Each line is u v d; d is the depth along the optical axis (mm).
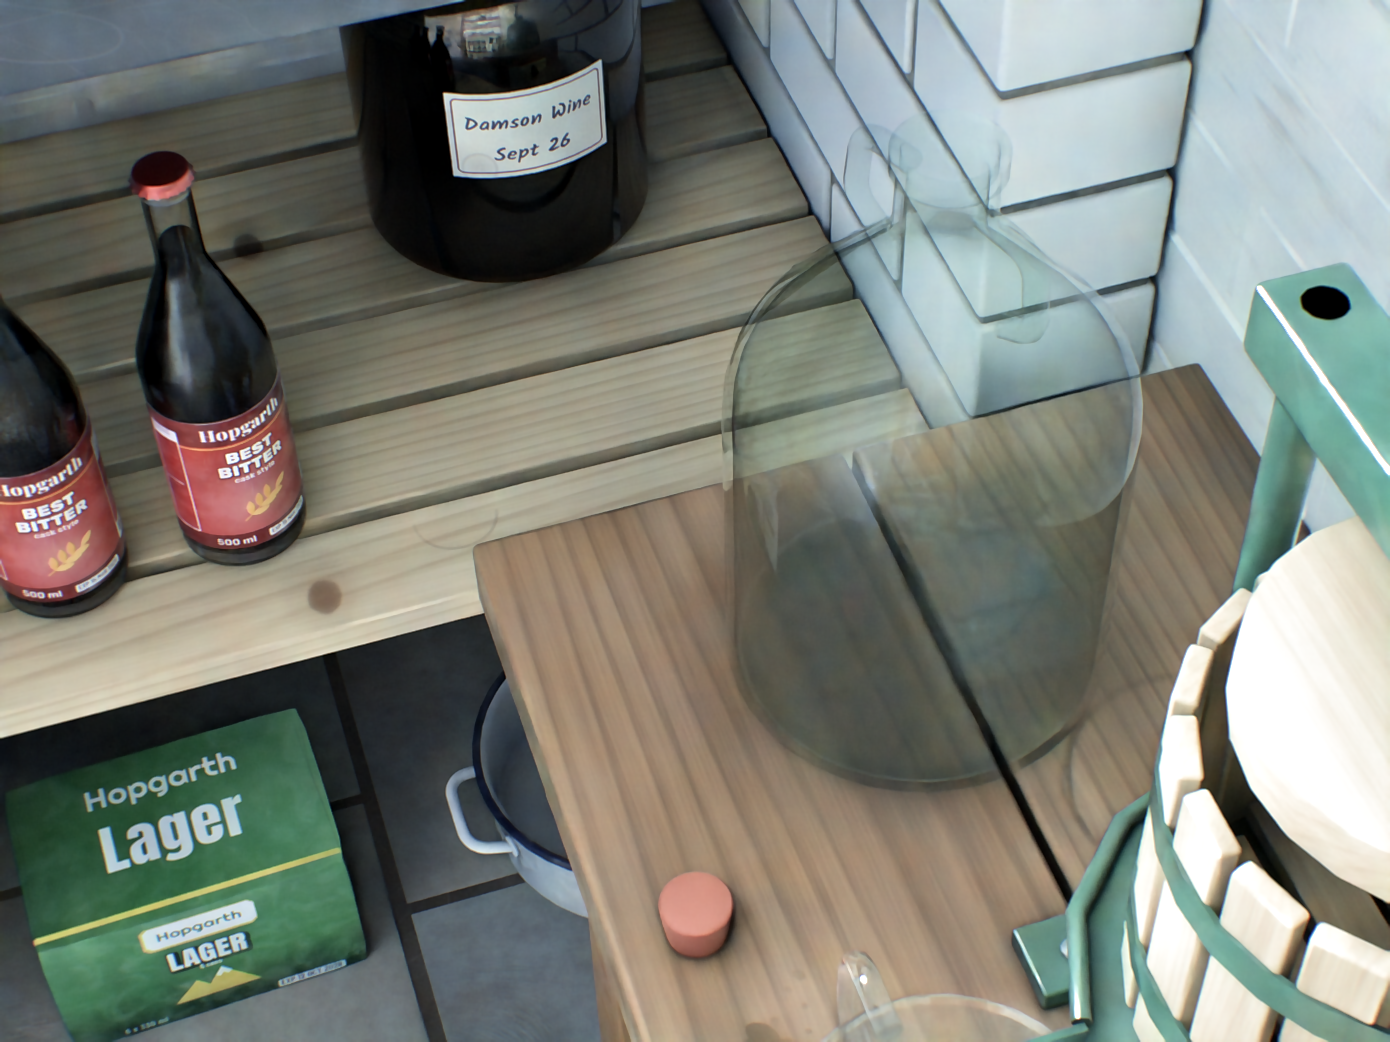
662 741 1110
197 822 1546
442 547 1325
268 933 1550
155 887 1514
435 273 1472
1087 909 871
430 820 1690
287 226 1504
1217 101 1173
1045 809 1081
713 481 1353
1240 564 854
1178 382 1257
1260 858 889
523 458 1368
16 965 1617
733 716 1119
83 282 1477
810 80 1446
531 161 1388
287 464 1287
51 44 919
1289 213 1129
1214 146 1189
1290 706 719
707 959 1033
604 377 1410
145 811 1552
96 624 1293
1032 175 1192
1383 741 710
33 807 1556
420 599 1300
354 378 1414
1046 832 1074
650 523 1199
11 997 1601
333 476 1362
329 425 1404
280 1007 1592
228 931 1532
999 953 1032
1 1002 1599
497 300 1455
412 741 1736
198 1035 1579
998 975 1025
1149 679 1128
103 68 934
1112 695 1122
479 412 1393
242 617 1295
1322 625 739
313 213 1512
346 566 1317
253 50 1622
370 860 1667
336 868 1527
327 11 947
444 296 1469
